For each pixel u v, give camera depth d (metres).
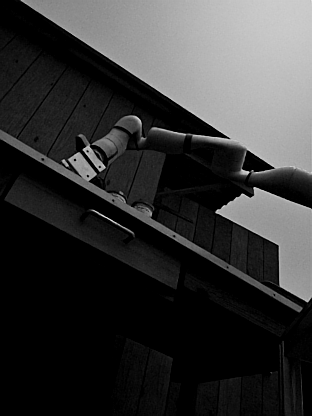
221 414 1.796
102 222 0.782
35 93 1.825
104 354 1.419
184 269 0.869
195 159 2.520
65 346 1.349
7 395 1.175
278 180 0.960
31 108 1.767
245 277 0.921
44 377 1.261
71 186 0.755
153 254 0.823
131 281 0.793
